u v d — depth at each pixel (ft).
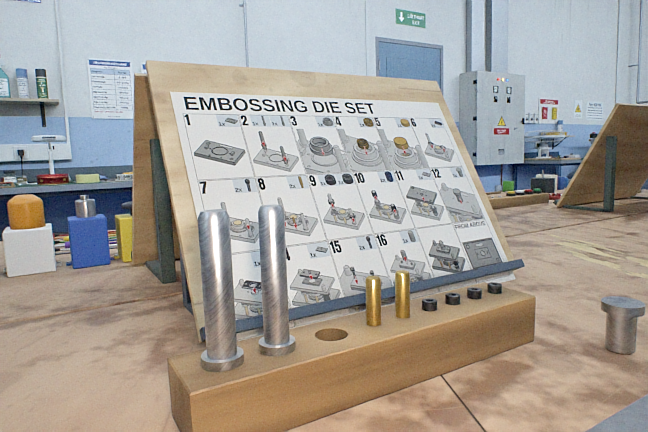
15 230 2.434
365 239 1.850
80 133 10.699
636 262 2.355
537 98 19.004
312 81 2.109
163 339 1.536
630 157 4.684
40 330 1.645
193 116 1.750
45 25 10.137
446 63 16.265
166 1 11.376
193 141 1.703
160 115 1.694
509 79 16.811
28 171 10.191
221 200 1.648
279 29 12.963
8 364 1.368
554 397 1.101
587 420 1.001
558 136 17.267
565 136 18.929
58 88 10.385
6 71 9.856
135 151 2.206
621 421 0.871
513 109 17.075
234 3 12.244
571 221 3.743
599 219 3.804
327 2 13.649
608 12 21.075
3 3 9.707
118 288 2.167
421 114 2.345
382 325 1.205
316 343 1.102
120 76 10.991
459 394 1.132
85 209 2.620
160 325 1.667
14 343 1.529
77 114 10.630
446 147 2.317
